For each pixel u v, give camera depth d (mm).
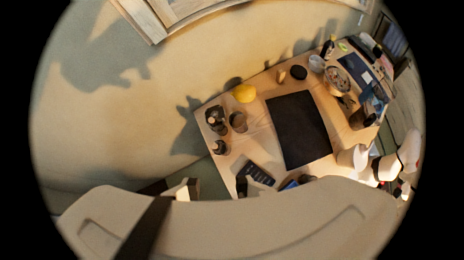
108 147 302
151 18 103
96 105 166
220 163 338
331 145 261
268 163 303
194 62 255
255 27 226
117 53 126
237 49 274
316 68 319
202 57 253
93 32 53
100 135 237
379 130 569
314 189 53
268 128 333
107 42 93
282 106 331
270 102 345
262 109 356
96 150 262
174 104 345
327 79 259
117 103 213
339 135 259
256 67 371
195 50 227
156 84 249
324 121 288
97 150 267
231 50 270
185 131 520
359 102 248
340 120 269
